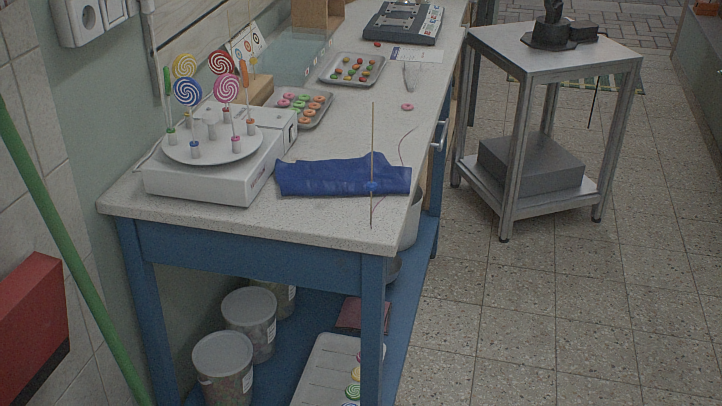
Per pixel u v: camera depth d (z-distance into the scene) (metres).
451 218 2.826
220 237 1.279
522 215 2.632
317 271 1.268
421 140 1.486
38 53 1.059
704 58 3.645
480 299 2.396
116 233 1.363
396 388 1.792
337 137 1.494
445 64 1.868
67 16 1.078
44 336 1.087
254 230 1.213
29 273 1.033
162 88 1.351
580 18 5.110
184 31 1.514
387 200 1.279
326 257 1.245
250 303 1.824
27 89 1.046
